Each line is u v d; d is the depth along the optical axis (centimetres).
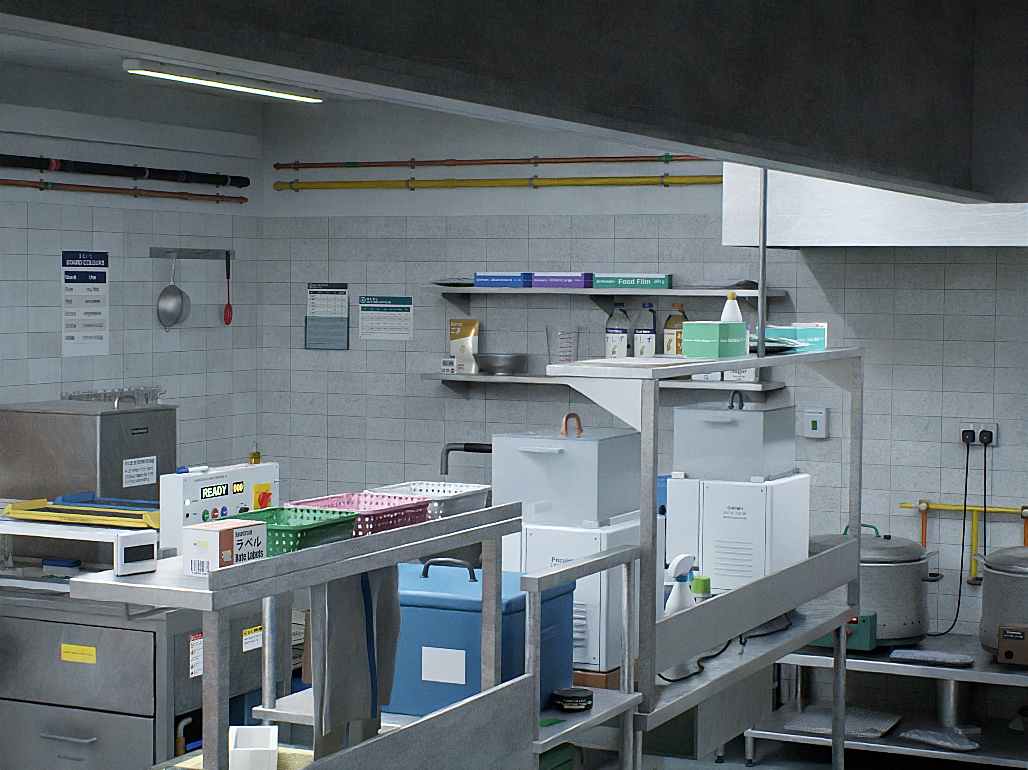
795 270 790.3
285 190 893.0
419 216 863.6
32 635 608.2
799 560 576.7
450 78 155.5
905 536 775.6
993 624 706.5
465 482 859.5
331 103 880.5
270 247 897.8
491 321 850.6
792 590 531.4
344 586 361.0
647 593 437.1
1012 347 754.2
